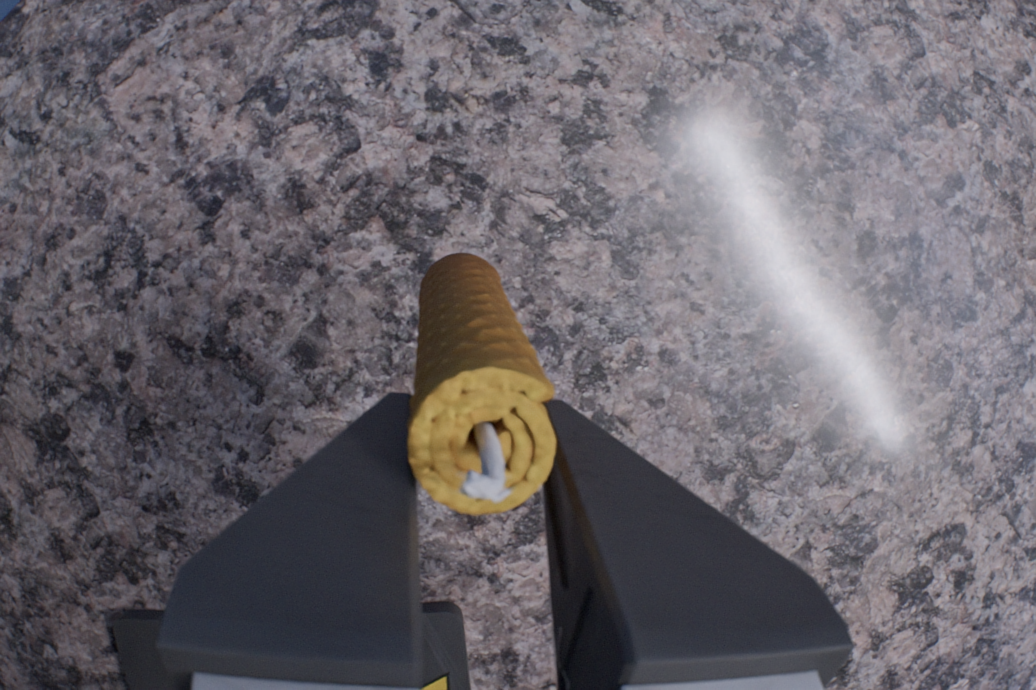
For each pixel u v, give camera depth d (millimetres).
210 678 72
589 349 268
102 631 267
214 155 252
